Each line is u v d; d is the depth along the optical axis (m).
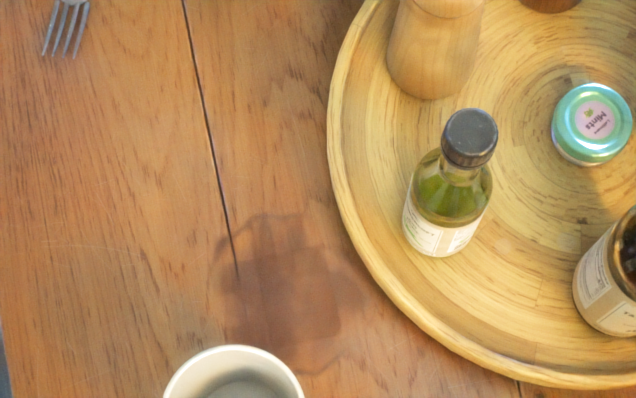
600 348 0.732
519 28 0.785
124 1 0.819
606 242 0.644
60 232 0.778
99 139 0.794
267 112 0.799
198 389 0.714
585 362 0.730
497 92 0.774
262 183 0.786
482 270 0.744
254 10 0.817
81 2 0.816
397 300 0.731
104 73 0.805
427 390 0.753
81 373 0.755
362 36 0.783
